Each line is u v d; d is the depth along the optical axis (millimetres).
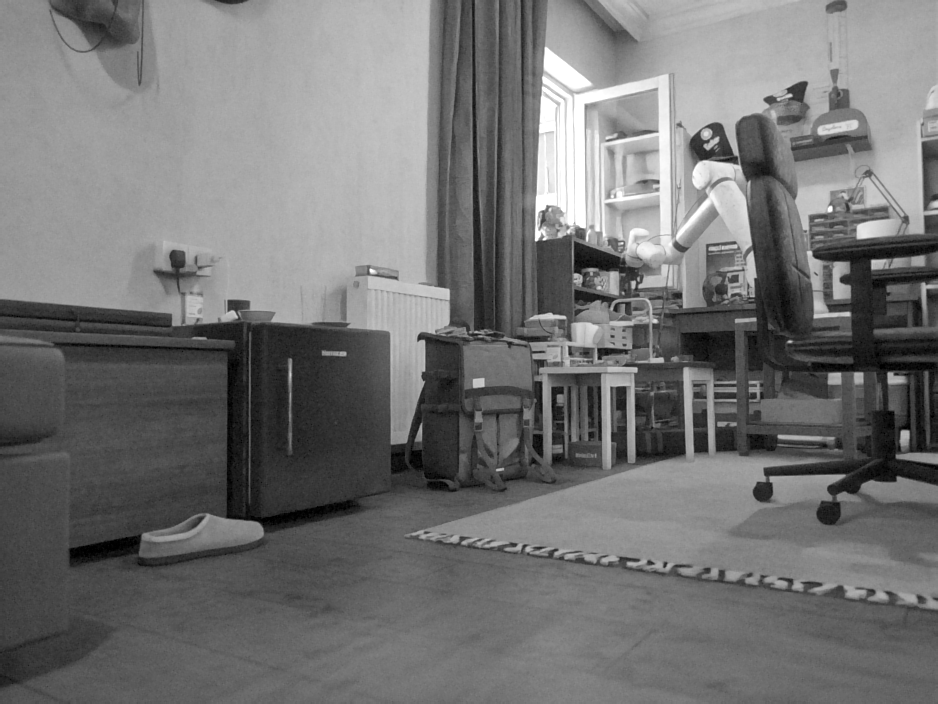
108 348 1499
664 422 4301
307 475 1836
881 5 4126
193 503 1655
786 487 2361
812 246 4140
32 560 897
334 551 1555
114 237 1969
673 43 4762
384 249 2901
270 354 1747
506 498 2227
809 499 2127
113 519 1498
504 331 3448
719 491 2289
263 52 2414
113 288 1962
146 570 1410
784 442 3818
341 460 1938
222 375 1730
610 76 4889
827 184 4250
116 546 1618
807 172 4310
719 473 2717
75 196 1884
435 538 1644
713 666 921
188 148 2167
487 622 1094
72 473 1432
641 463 3111
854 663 927
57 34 1857
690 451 3069
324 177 2634
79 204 1892
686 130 4492
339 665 933
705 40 4651
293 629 1070
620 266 4397
